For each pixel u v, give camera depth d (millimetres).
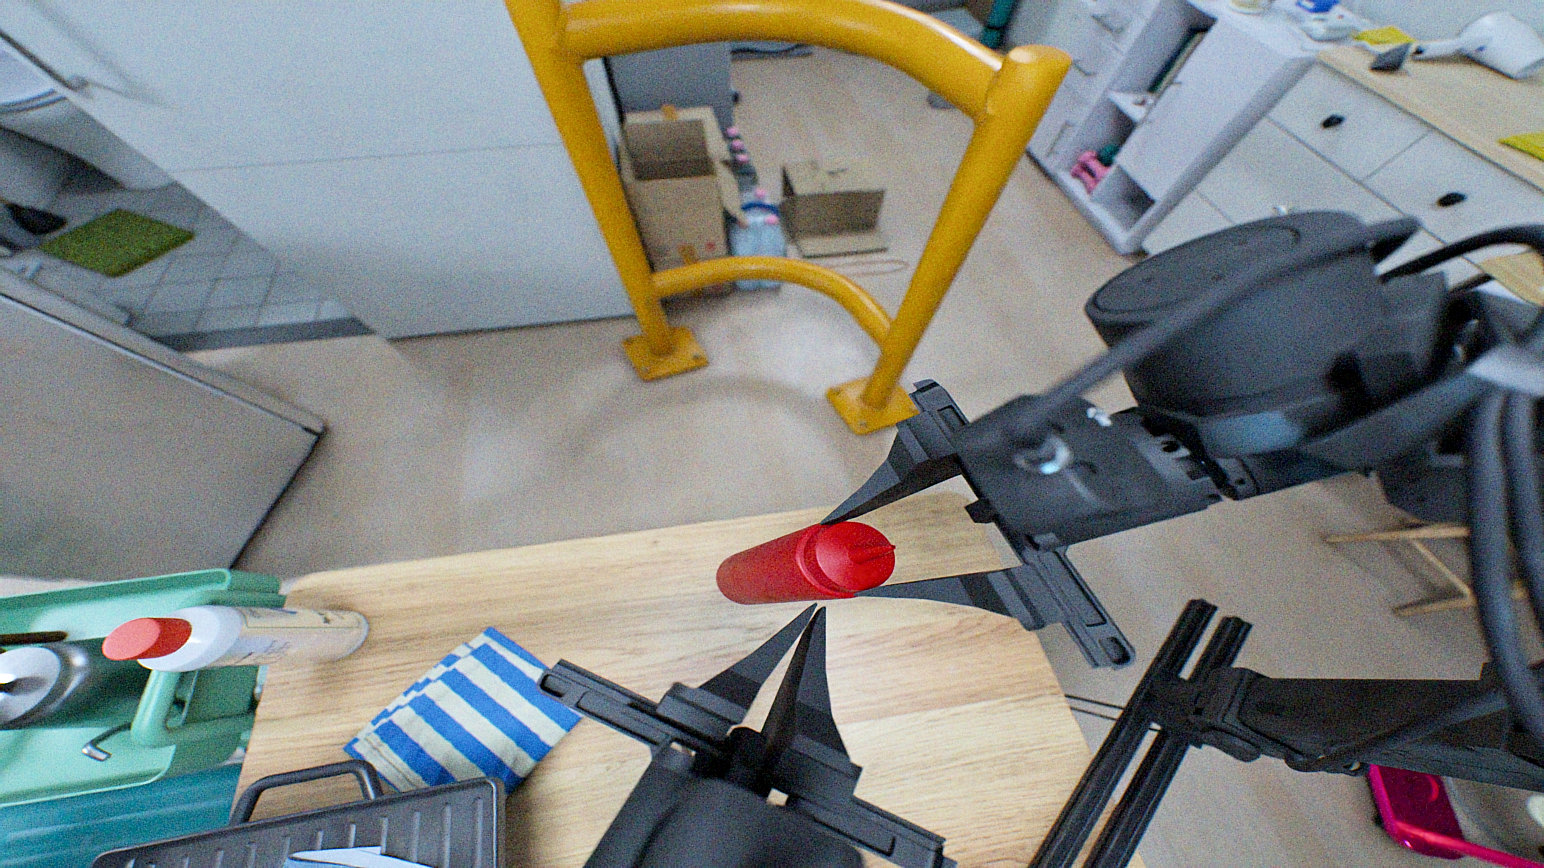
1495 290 910
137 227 2002
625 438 1528
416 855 391
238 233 2020
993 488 143
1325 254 108
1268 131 1359
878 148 2350
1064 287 1873
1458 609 1273
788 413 1577
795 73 2724
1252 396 150
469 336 1739
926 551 639
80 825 807
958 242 873
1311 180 1291
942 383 1639
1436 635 1241
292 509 1405
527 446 1512
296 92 980
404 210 1258
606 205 1054
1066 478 126
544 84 821
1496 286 908
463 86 1011
